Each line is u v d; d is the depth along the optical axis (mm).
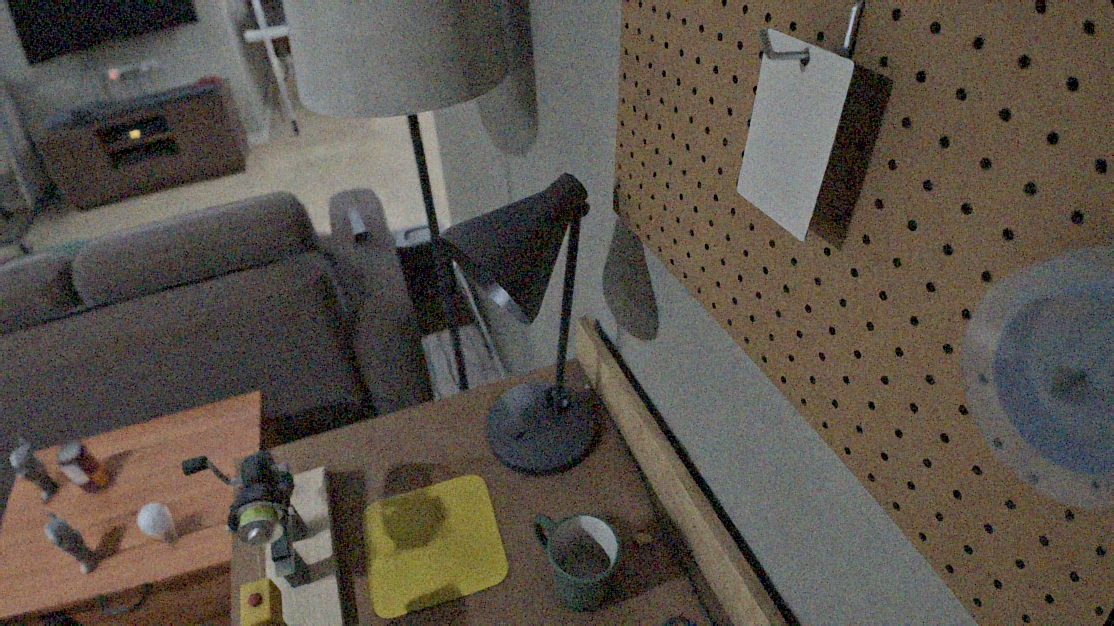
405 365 1682
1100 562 219
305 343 1489
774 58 290
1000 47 223
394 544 726
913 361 321
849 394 381
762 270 442
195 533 1059
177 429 1264
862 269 343
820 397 412
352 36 741
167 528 1005
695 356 637
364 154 3788
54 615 967
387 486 796
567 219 623
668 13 472
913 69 271
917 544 346
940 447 314
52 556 1011
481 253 555
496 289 687
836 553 471
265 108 4395
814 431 466
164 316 1332
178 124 3310
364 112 801
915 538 346
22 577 970
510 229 579
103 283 1333
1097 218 202
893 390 341
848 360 375
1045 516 252
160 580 988
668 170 541
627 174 628
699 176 493
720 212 477
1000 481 277
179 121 3325
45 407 1316
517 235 577
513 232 578
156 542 1043
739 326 493
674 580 673
